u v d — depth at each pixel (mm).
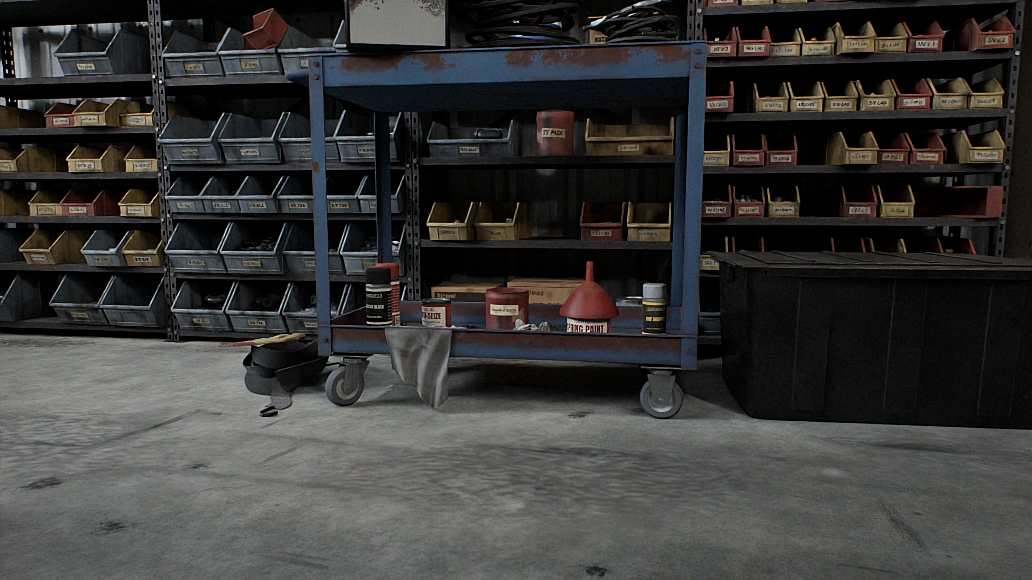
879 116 2106
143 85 2701
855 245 2267
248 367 1901
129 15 2785
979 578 947
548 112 2308
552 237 2567
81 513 1143
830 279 1566
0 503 1181
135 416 1670
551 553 1014
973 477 1301
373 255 2363
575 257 2662
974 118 2276
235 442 1488
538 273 2722
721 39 2510
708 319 2264
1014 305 1527
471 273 2765
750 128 2469
